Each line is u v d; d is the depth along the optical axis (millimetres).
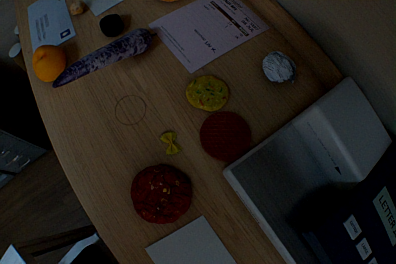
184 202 362
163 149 394
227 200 381
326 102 301
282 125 421
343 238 258
